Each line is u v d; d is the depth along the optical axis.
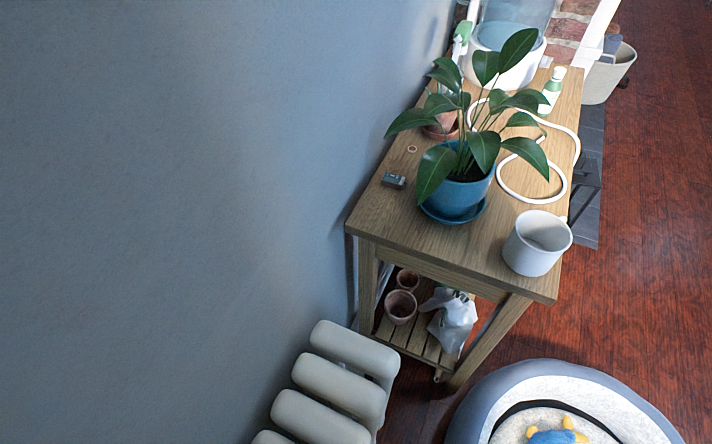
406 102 0.941
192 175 0.316
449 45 1.204
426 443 1.123
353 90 0.588
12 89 0.182
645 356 1.273
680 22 2.865
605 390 1.033
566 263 1.514
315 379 0.633
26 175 0.200
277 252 0.523
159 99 0.261
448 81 0.581
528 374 1.062
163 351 0.358
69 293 0.246
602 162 1.889
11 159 0.191
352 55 0.541
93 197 0.239
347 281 0.981
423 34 0.877
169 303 0.343
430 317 1.168
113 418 0.324
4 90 0.179
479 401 1.022
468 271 0.642
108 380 0.304
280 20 0.359
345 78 0.545
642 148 1.950
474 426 0.976
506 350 1.295
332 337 0.677
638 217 1.658
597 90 2.123
